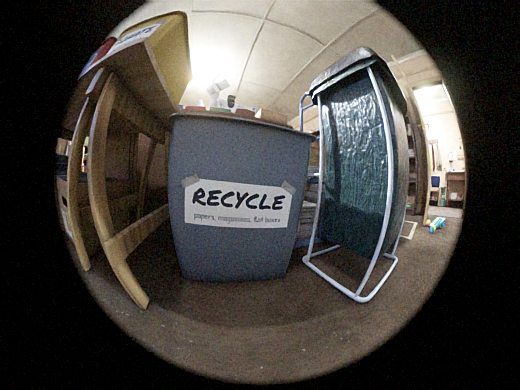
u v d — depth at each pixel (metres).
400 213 0.250
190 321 0.130
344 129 0.369
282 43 1.541
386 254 0.347
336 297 0.228
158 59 0.166
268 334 0.133
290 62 2.037
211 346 0.077
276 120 1.031
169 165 0.269
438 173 0.934
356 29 0.681
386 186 0.229
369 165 0.285
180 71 0.317
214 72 2.424
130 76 0.129
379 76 0.201
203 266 0.292
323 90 0.444
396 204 0.208
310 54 1.688
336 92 0.379
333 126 0.417
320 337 0.101
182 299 0.192
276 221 0.344
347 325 0.108
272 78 2.668
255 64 2.206
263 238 0.337
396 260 0.265
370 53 0.166
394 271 0.223
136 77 0.144
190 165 0.279
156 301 0.141
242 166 0.313
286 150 0.343
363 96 0.273
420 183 0.884
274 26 1.151
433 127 0.931
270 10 0.804
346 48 1.216
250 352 0.078
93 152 0.086
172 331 0.077
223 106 1.601
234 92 3.369
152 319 0.078
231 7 0.712
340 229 0.364
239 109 0.951
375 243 0.230
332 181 0.424
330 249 0.529
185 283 0.258
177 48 0.212
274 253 0.350
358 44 0.984
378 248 0.194
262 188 0.329
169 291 0.199
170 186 0.268
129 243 0.154
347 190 0.359
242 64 2.209
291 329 0.144
